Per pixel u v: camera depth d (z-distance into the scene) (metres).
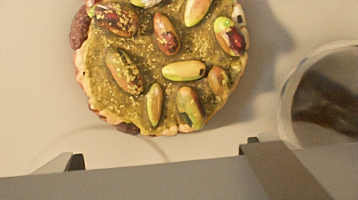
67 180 0.066
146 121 0.247
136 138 0.259
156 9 0.238
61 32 0.243
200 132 0.266
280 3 0.264
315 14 0.269
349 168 0.062
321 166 0.063
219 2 0.245
